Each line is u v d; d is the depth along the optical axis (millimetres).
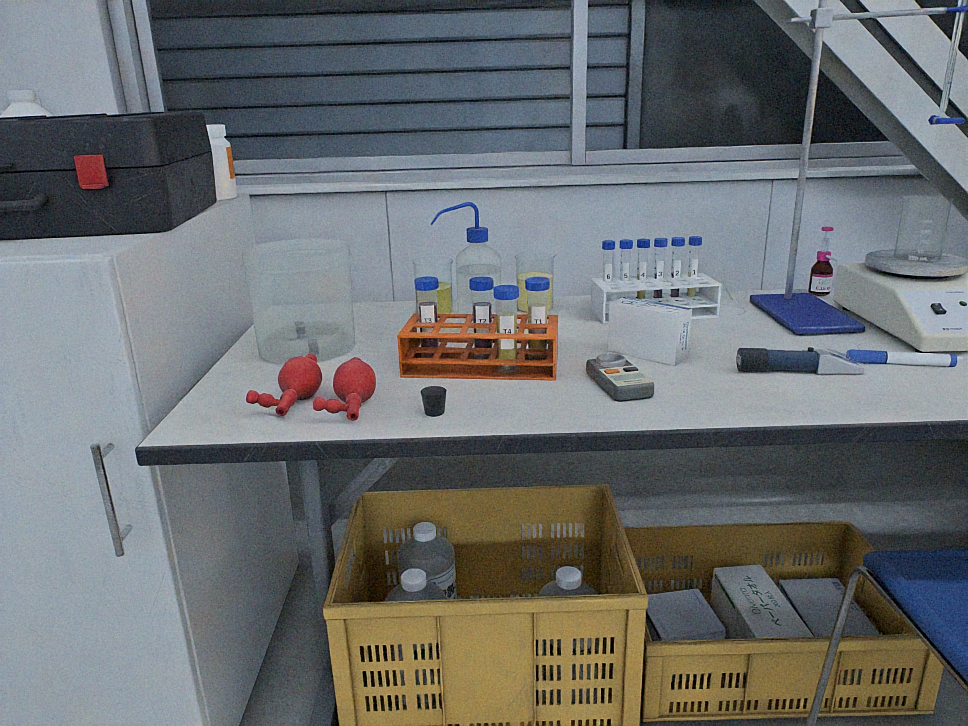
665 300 1309
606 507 1511
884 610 1473
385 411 936
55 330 967
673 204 1791
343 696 1264
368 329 1266
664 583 1666
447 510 1555
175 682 1171
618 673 1267
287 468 2013
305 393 964
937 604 958
